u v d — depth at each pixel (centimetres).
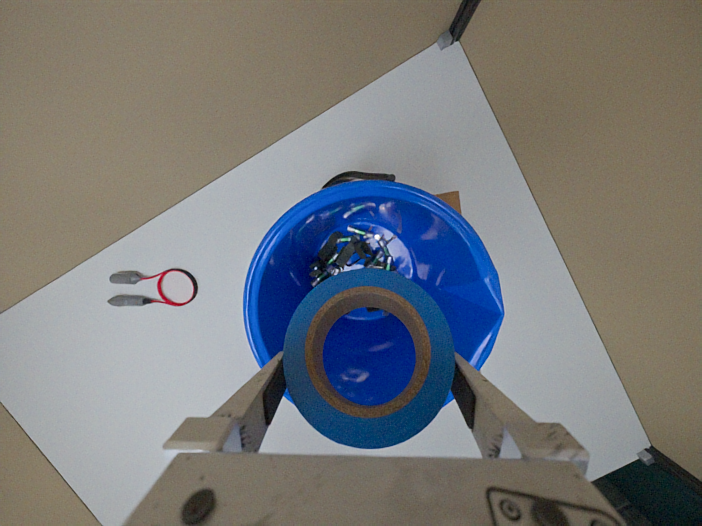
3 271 40.7
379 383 33.2
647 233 34.7
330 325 15.3
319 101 44.6
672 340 39.7
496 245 52.2
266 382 10.8
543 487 5.4
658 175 30.1
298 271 41.2
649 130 28.7
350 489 5.5
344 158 49.9
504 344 54.9
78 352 55.1
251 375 55.8
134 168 35.0
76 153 27.9
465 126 49.2
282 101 39.0
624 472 86.4
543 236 51.9
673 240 32.3
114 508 60.1
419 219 30.5
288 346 12.6
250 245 52.1
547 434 7.3
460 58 47.6
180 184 45.2
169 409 56.9
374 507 5.1
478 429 9.9
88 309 53.9
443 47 46.7
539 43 34.6
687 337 37.2
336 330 46.1
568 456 6.8
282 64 32.0
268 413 10.6
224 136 39.2
